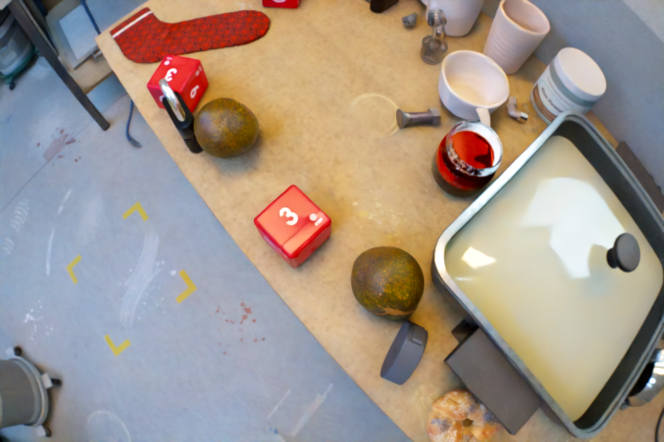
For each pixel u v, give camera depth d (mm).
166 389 1220
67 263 1334
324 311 447
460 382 425
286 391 1242
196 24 566
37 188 1424
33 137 1502
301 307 448
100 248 1359
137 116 1534
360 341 438
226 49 555
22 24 795
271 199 484
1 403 808
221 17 570
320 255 466
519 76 561
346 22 577
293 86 535
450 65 500
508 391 340
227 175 492
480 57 488
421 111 529
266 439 1187
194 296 1325
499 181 392
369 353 434
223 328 1297
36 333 1237
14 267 1311
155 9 587
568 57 453
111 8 1393
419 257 469
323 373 1265
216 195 484
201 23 566
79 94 1241
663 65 365
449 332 443
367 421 1218
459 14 523
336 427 1209
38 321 1253
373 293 378
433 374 428
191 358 1260
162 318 1296
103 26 1354
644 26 353
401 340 395
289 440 1189
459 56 491
